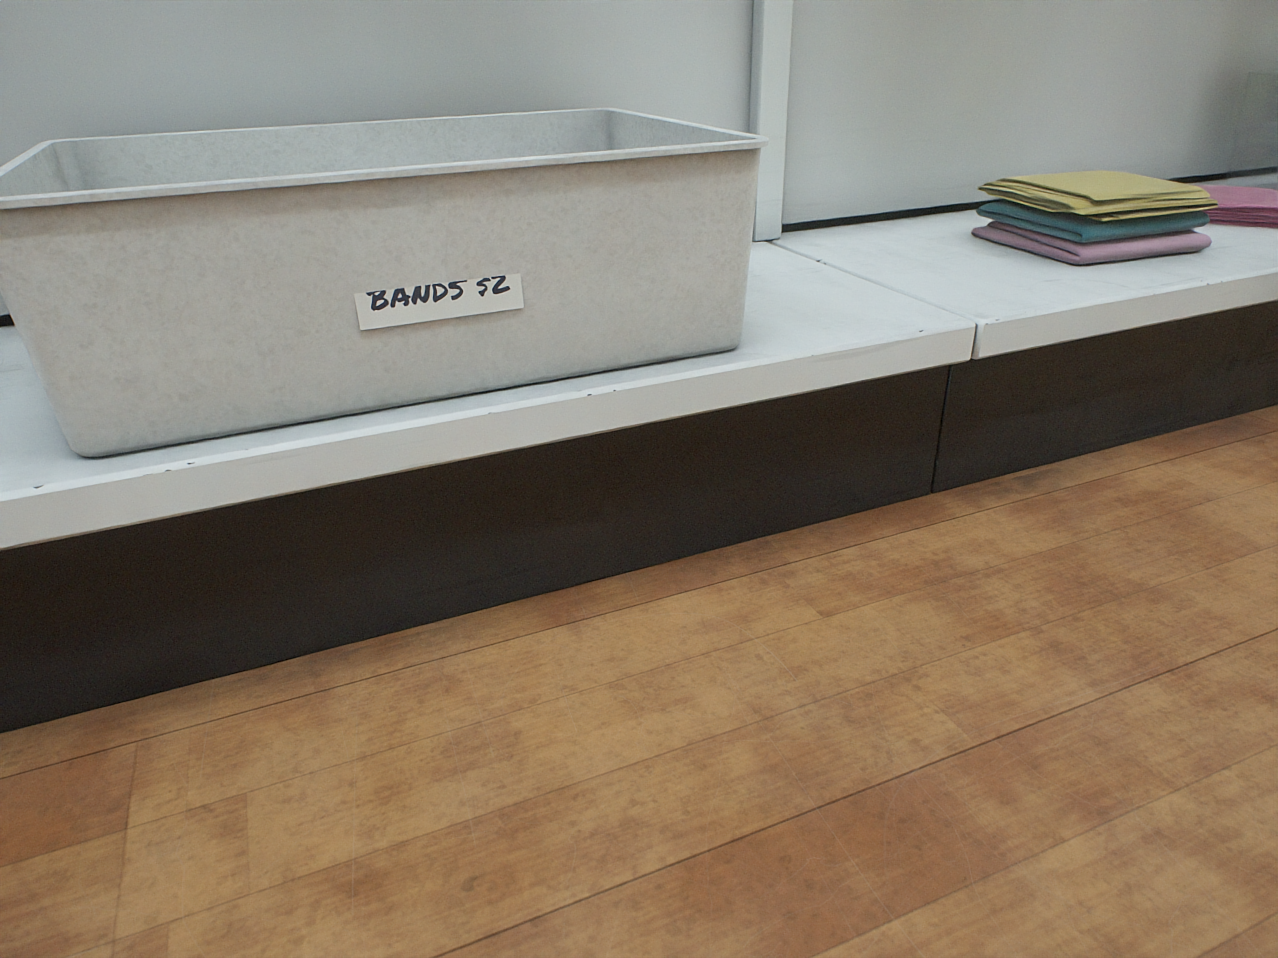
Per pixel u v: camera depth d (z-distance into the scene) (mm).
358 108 677
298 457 460
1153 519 660
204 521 477
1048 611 561
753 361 553
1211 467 733
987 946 360
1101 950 357
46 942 371
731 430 594
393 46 669
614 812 425
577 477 561
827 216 887
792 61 802
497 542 557
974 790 433
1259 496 688
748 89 797
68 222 389
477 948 364
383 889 390
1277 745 455
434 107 698
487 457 529
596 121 716
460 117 674
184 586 488
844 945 362
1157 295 676
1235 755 449
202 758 463
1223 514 664
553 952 362
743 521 633
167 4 603
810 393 608
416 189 441
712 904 380
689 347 551
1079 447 751
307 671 524
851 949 360
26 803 438
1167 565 605
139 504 438
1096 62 940
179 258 413
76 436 433
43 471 432
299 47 645
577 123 711
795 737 467
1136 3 928
